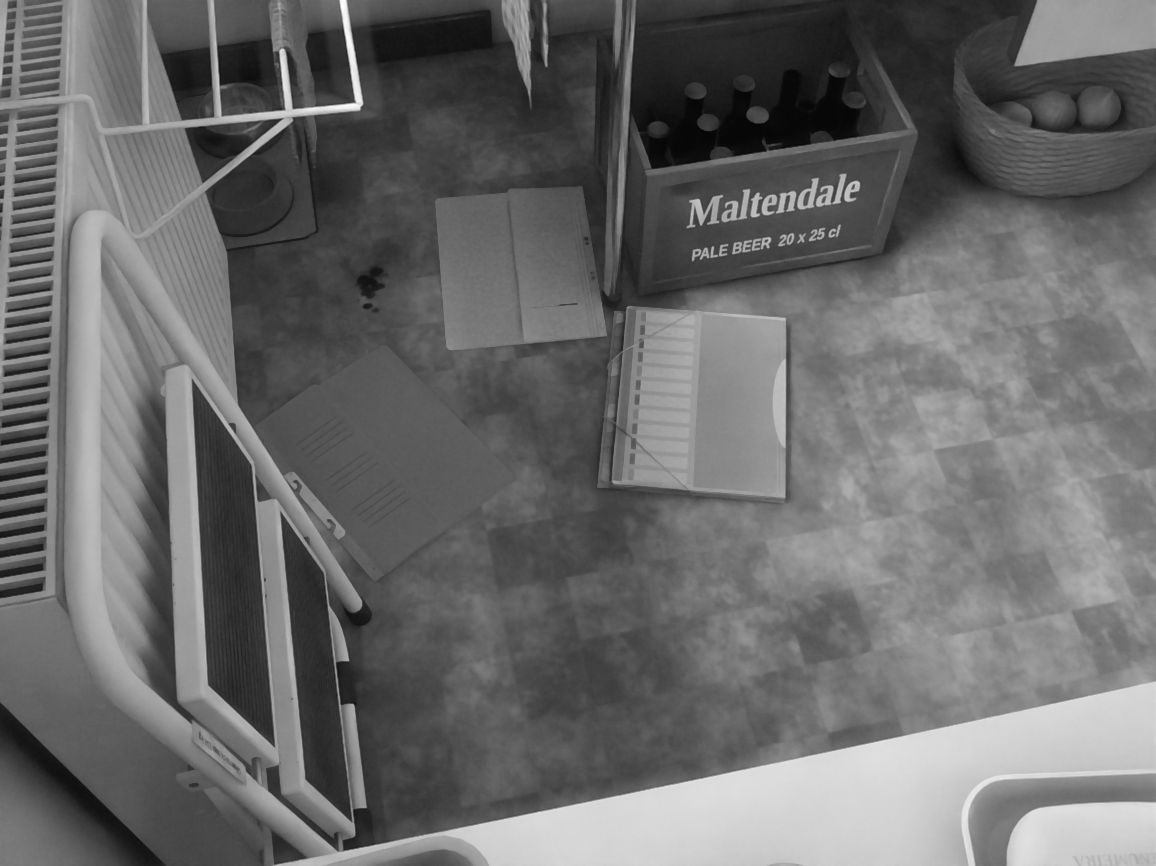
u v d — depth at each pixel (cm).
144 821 110.7
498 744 153.6
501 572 166.3
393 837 147.3
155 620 99.6
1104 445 177.9
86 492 79.6
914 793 60.0
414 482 173.6
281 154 207.2
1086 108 208.5
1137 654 160.6
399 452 176.3
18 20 105.1
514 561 167.2
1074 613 163.7
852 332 188.5
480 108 214.0
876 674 158.9
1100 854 54.5
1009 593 165.2
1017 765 60.8
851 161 177.2
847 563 167.4
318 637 131.1
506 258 195.7
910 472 175.2
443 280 193.2
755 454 174.7
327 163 206.7
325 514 170.6
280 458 175.4
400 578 165.7
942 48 223.6
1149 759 60.9
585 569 166.6
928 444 177.8
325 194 202.9
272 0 112.2
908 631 162.1
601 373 184.0
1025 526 170.7
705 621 162.7
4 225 92.5
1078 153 192.2
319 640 131.0
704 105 200.9
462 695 157.0
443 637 161.2
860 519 171.1
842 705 156.6
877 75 182.3
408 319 189.1
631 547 168.5
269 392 181.7
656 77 193.8
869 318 190.0
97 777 100.4
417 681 157.9
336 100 214.8
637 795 59.9
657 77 193.8
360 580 165.5
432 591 164.7
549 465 175.4
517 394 181.8
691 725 155.1
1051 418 180.4
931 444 177.8
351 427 177.6
